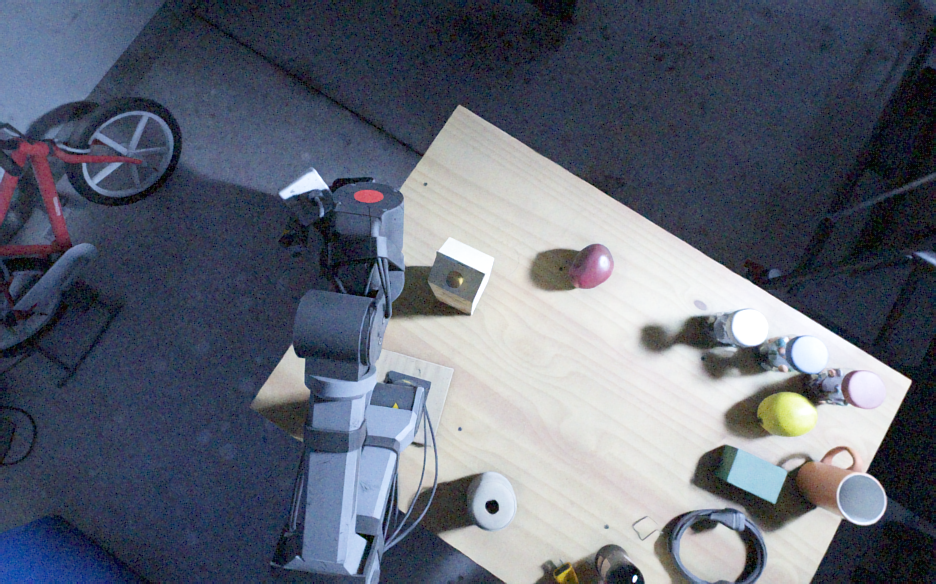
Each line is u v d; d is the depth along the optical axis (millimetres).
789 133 1825
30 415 1649
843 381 757
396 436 628
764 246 1763
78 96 1655
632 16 1887
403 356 832
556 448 825
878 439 832
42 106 1572
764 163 1807
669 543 791
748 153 1812
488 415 832
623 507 813
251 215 1761
